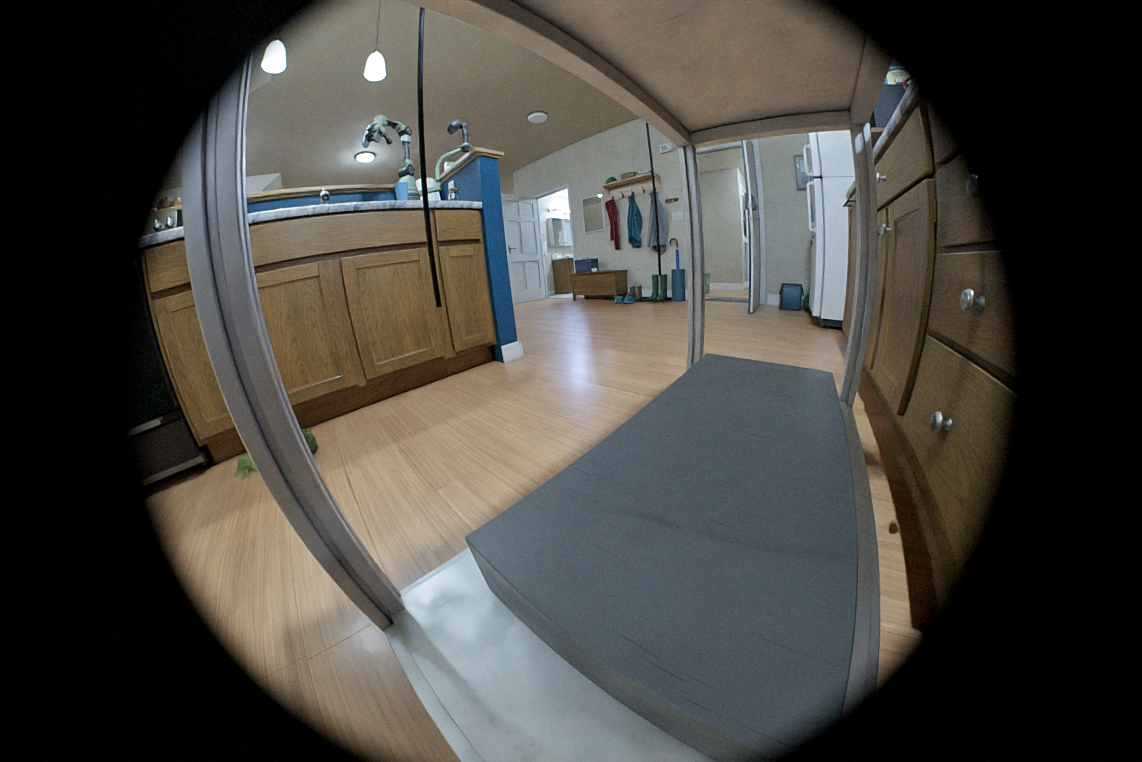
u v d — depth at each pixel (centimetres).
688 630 13.7
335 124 216.9
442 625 21.9
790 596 13.8
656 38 27.4
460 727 12.6
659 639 13.5
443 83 210.5
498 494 62.6
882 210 55.9
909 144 30.8
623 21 24.3
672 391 49.8
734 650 11.6
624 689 12.6
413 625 21.5
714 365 60.1
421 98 22.4
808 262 263.2
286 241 75.7
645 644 13.4
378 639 28.2
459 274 136.8
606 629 14.7
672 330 207.2
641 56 32.1
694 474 28.9
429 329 129.7
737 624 13.2
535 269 541.7
